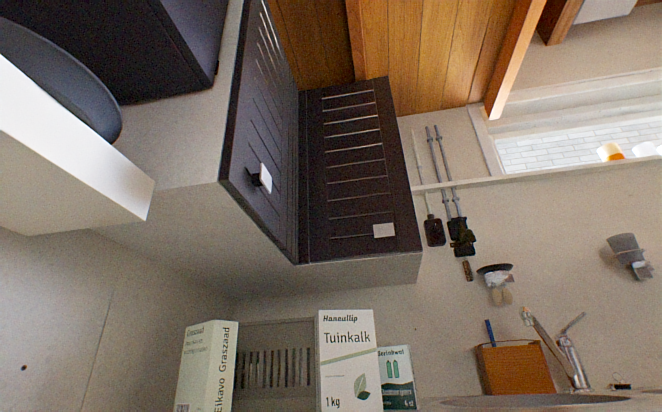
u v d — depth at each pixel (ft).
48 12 1.631
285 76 3.499
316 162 3.539
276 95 3.014
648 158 3.945
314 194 3.348
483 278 3.751
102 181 1.445
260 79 2.574
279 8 3.549
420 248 2.881
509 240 3.904
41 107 1.211
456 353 3.443
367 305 3.838
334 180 3.388
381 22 3.740
